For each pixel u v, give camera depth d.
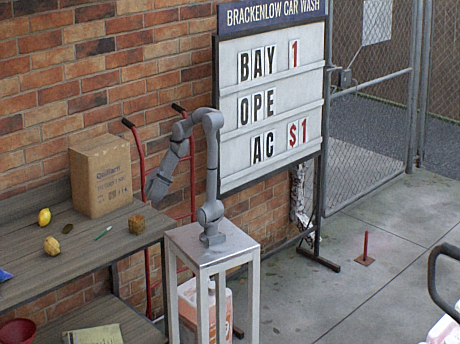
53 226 2.872
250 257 2.652
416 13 5.335
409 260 4.433
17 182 2.921
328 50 4.501
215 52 3.291
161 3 3.331
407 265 4.372
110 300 3.392
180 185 3.725
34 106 2.905
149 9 3.282
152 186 2.745
